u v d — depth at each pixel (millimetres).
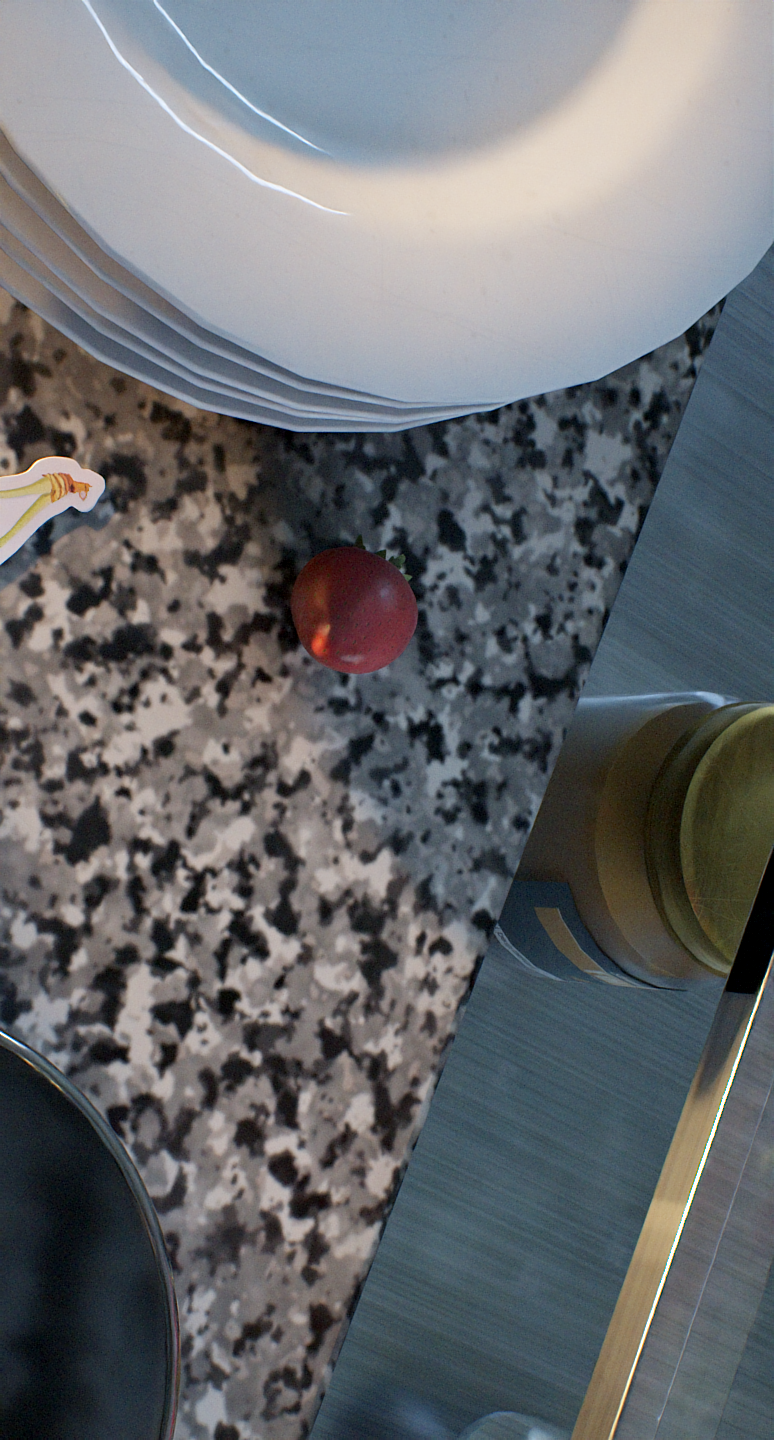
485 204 557
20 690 556
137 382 570
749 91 585
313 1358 588
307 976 589
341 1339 593
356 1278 594
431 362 542
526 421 619
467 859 610
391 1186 599
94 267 514
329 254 533
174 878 573
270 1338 583
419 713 604
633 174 571
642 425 636
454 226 550
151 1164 569
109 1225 448
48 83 501
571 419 626
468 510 611
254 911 582
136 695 569
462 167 560
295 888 588
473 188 558
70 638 562
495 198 558
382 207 544
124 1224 444
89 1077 562
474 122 563
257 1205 582
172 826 573
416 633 604
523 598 618
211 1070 577
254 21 537
